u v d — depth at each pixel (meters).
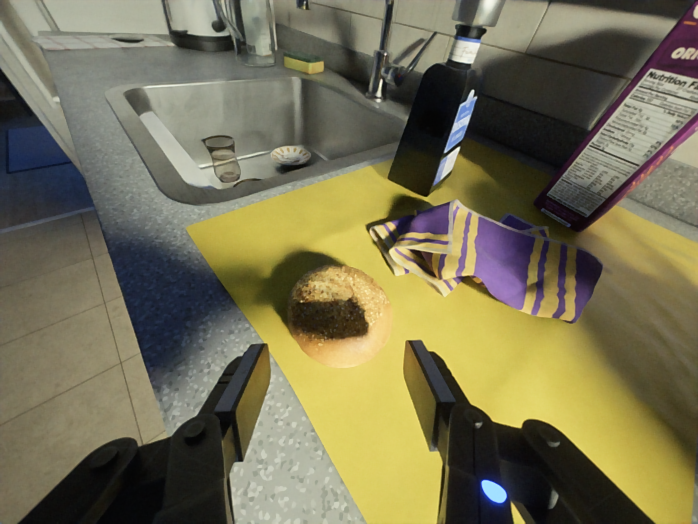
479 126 0.494
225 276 0.200
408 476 0.129
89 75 0.472
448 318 0.197
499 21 0.419
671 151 0.237
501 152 0.446
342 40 0.674
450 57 0.238
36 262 1.202
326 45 0.700
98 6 0.698
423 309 0.200
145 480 0.061
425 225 0.231
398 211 0.285
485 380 0.167
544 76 0.406
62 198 1.517
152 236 0.221
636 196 0.373
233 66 0.630
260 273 0.203
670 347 0.202
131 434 0.814
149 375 0.148
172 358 0.156
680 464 0.147
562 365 0.180
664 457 0.149
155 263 0.202
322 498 0.121
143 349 0.157
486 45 0.446
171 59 0.609
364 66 0.636
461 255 0.205
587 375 0.178
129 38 0.654
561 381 0.173
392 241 0.242
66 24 0.682
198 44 0.689
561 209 0.298
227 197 0.268
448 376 0.096
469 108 0.270
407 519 0.118
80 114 0.362
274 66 0.677
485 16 0.206
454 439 0.067
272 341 0.169
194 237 0.225
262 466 0.126
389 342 0.178
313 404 0.147
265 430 0.137
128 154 0.305
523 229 0.273
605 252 0.275
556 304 0.198
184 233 0.228
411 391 0.107
